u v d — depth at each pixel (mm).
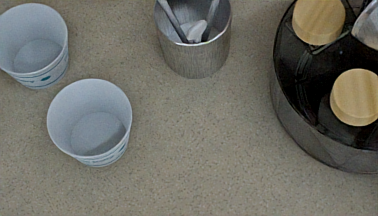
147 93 809
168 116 797
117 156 765
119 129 790
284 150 775
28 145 793
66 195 769
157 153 782
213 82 810
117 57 829
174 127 792
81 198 767
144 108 803
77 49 835
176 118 796
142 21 845
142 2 855
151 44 833
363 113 659
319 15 701
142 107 803
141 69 821
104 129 791
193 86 810
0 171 783
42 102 812
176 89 809
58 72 797
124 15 849
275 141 780
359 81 672
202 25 687
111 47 834
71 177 777
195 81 812
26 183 777
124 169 777
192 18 830
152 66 822
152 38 836
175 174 772
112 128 791
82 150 783
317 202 752
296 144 777
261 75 810
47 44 836
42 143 793
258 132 785
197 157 778
